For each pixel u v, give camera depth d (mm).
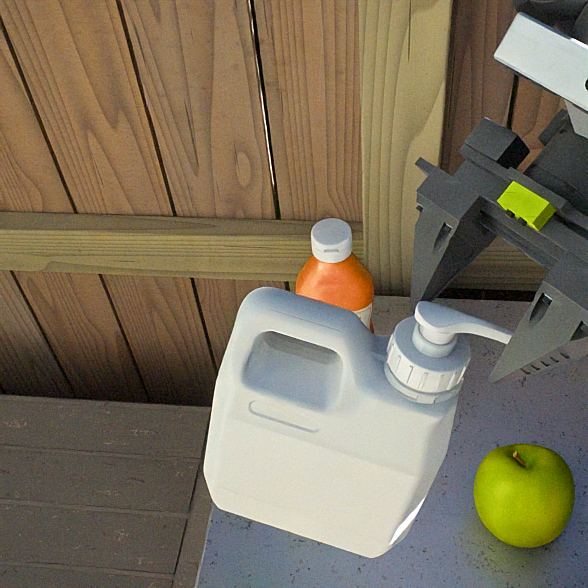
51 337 1392
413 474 503
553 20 411
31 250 1159
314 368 510
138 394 1503
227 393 508
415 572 759
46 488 1155
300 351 516
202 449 1181
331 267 790
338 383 497
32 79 975
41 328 1385
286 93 949
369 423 492
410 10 753
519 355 439
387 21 764
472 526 785
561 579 745
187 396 1489
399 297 985
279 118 978
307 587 756
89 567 1076
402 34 773
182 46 915
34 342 1410
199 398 1489
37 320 1369
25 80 988
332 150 1007
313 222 1098
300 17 872
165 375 1443
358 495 530
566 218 437
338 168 1028
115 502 1133
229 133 1003
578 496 798
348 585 755
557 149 445
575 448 833
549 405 869
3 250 1167
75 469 1173
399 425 489
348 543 576
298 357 512
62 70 960
